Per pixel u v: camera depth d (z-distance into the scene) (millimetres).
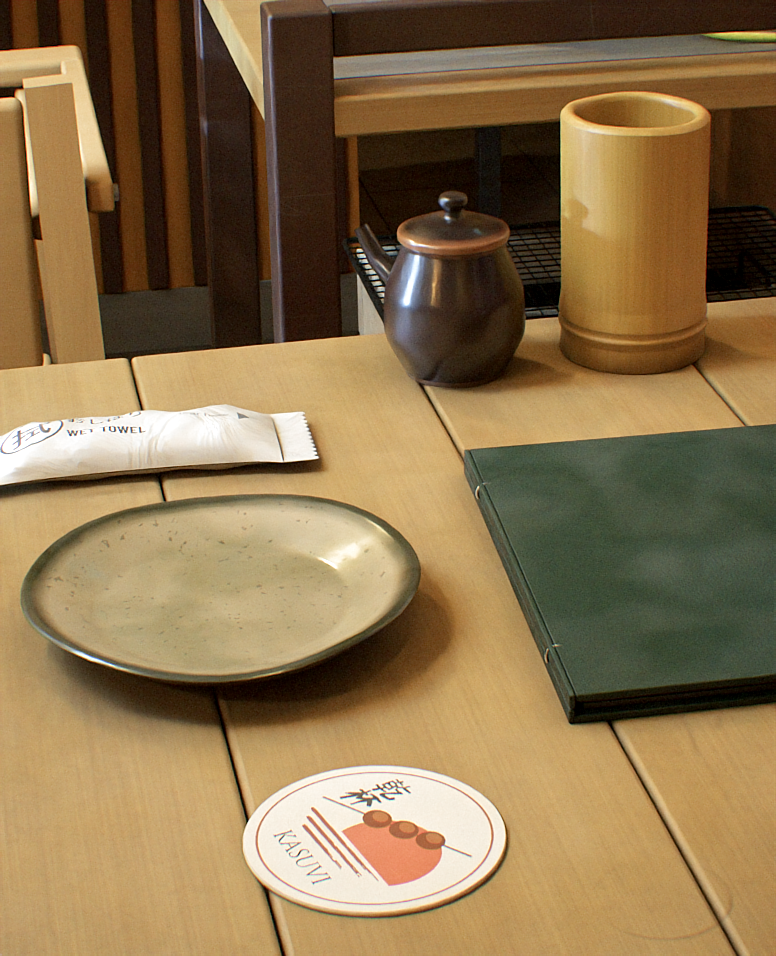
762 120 3260
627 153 1095
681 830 766
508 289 1116
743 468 1005
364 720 840
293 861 753
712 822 770
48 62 1601
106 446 1034
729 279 1643
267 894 748
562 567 922
